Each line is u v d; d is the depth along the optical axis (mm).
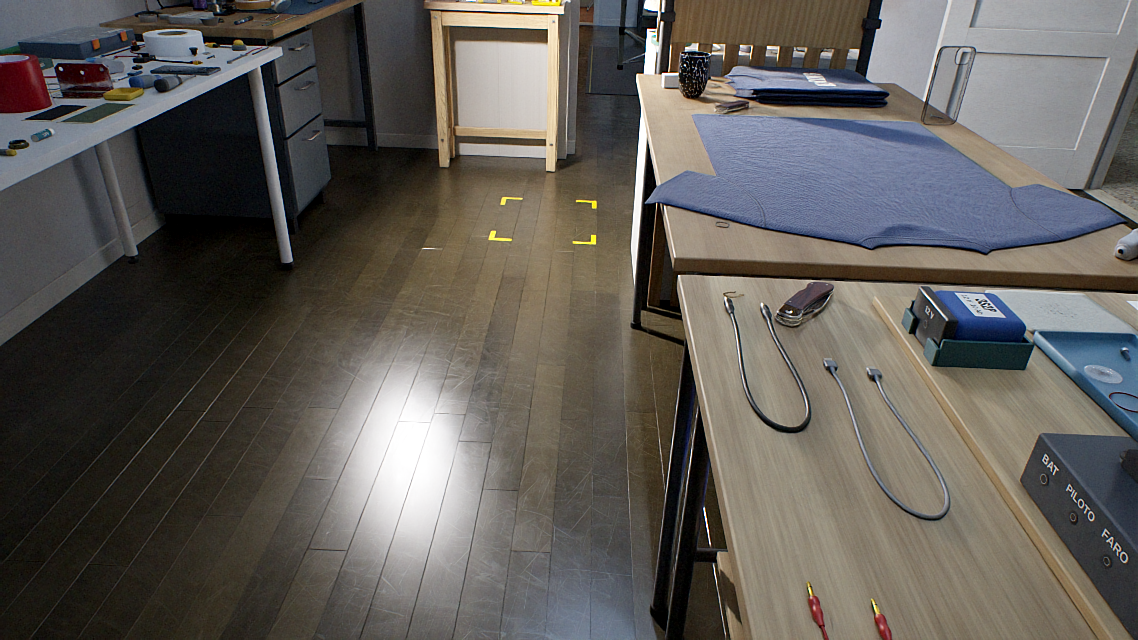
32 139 1398
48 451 1749
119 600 1390
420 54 3711
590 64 6066
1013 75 3406
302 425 1861
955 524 565
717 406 689
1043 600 504
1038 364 770
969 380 718
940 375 724
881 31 3573
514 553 1517
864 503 582
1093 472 527
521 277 2625
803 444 644
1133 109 5206
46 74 1902
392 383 2032
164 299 2411
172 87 1784
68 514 1576
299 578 1446
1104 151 3560
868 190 1219
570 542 1547
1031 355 785
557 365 2135
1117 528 482
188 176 2783
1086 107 3449
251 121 2671
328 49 3717
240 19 2584
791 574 518
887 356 775
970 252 1019
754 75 1888
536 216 3133
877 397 709
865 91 1730
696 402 1995
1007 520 570
